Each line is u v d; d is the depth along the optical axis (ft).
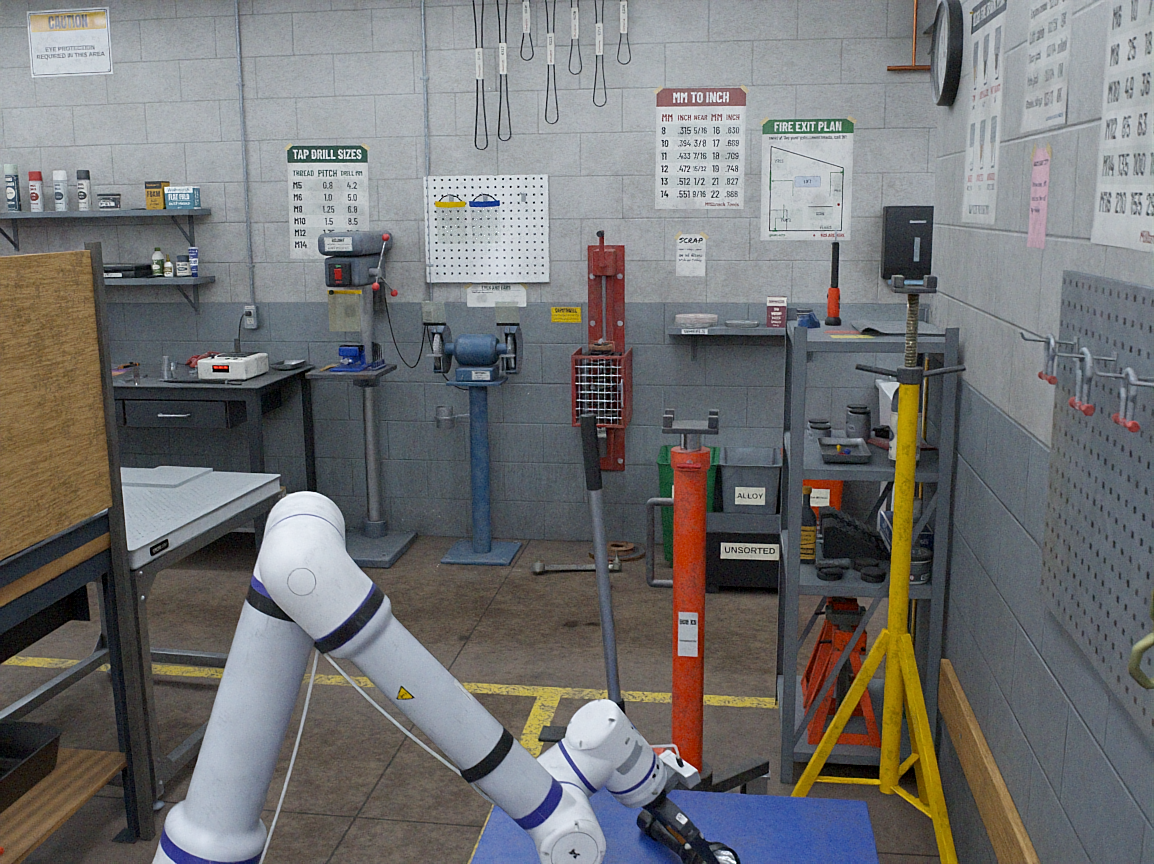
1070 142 6.805
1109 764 5.876
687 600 9.578
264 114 18.503
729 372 18.217
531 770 5.437
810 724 11.319
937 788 9.087
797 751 10.989
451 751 5.312
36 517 8.433
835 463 10.646
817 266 17.700
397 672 5.153
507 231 18.232
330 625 5.010
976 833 9.030
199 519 11.146
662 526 17.504
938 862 9.641
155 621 15.544
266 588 5.047
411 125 18.192
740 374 18.198
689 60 17.383
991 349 8.908
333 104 18.308
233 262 19.067
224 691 5.511
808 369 18.026
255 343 19.287
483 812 10.563
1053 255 7.160
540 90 17.794
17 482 8.197
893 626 9.370
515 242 18.247
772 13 17.075
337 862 9.754
